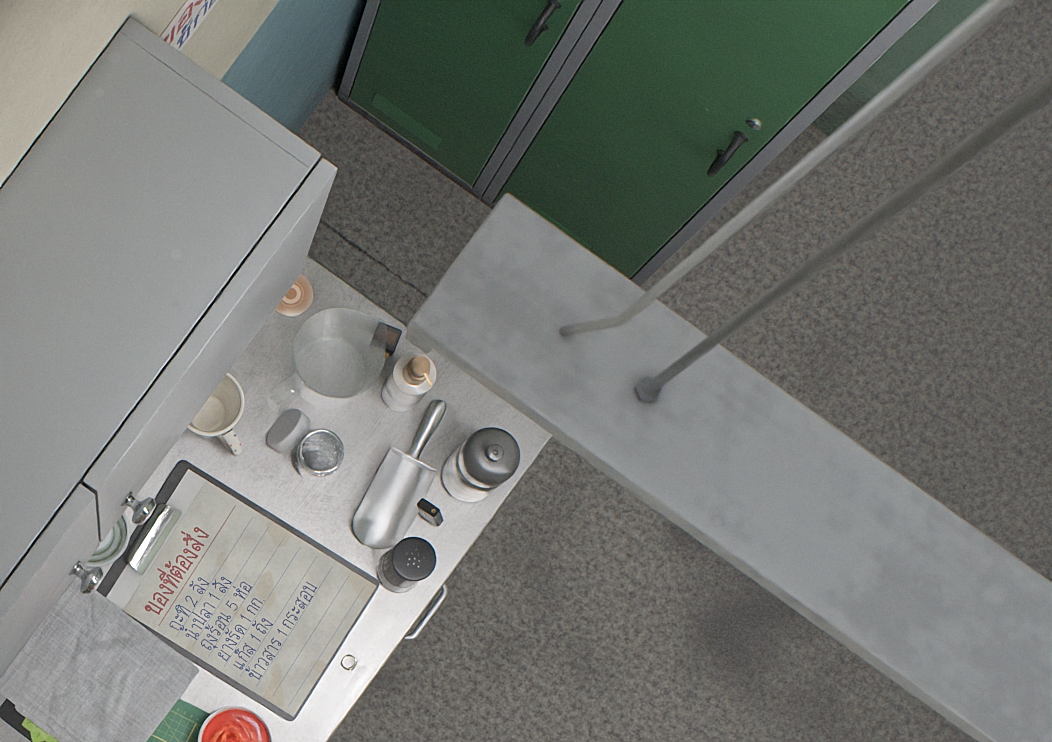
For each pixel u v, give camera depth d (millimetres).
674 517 1632
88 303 2168
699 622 3980
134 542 3153
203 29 2572
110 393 2165
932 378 3995
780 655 3978
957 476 3989
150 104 2175
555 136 3481
